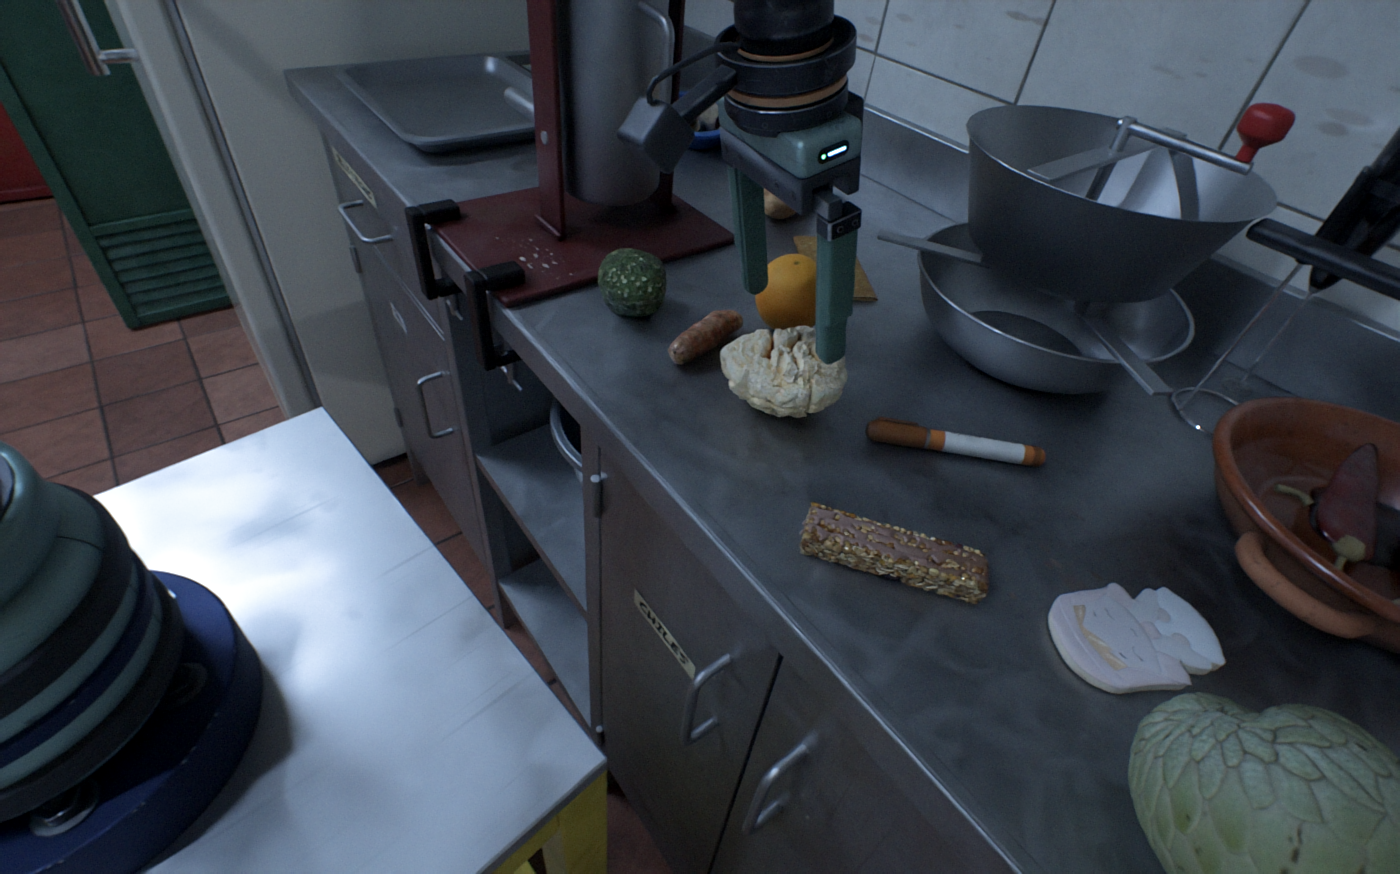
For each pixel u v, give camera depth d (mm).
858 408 536
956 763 336
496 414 1005
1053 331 648
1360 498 436
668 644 620
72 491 338
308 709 411
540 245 662
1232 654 400
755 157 369
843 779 453
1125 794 333
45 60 1474
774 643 408
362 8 1042
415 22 1096
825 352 423
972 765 336
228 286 1489
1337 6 521
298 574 479
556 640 1138
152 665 339
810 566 417
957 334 547
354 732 404
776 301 561
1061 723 358
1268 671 394
